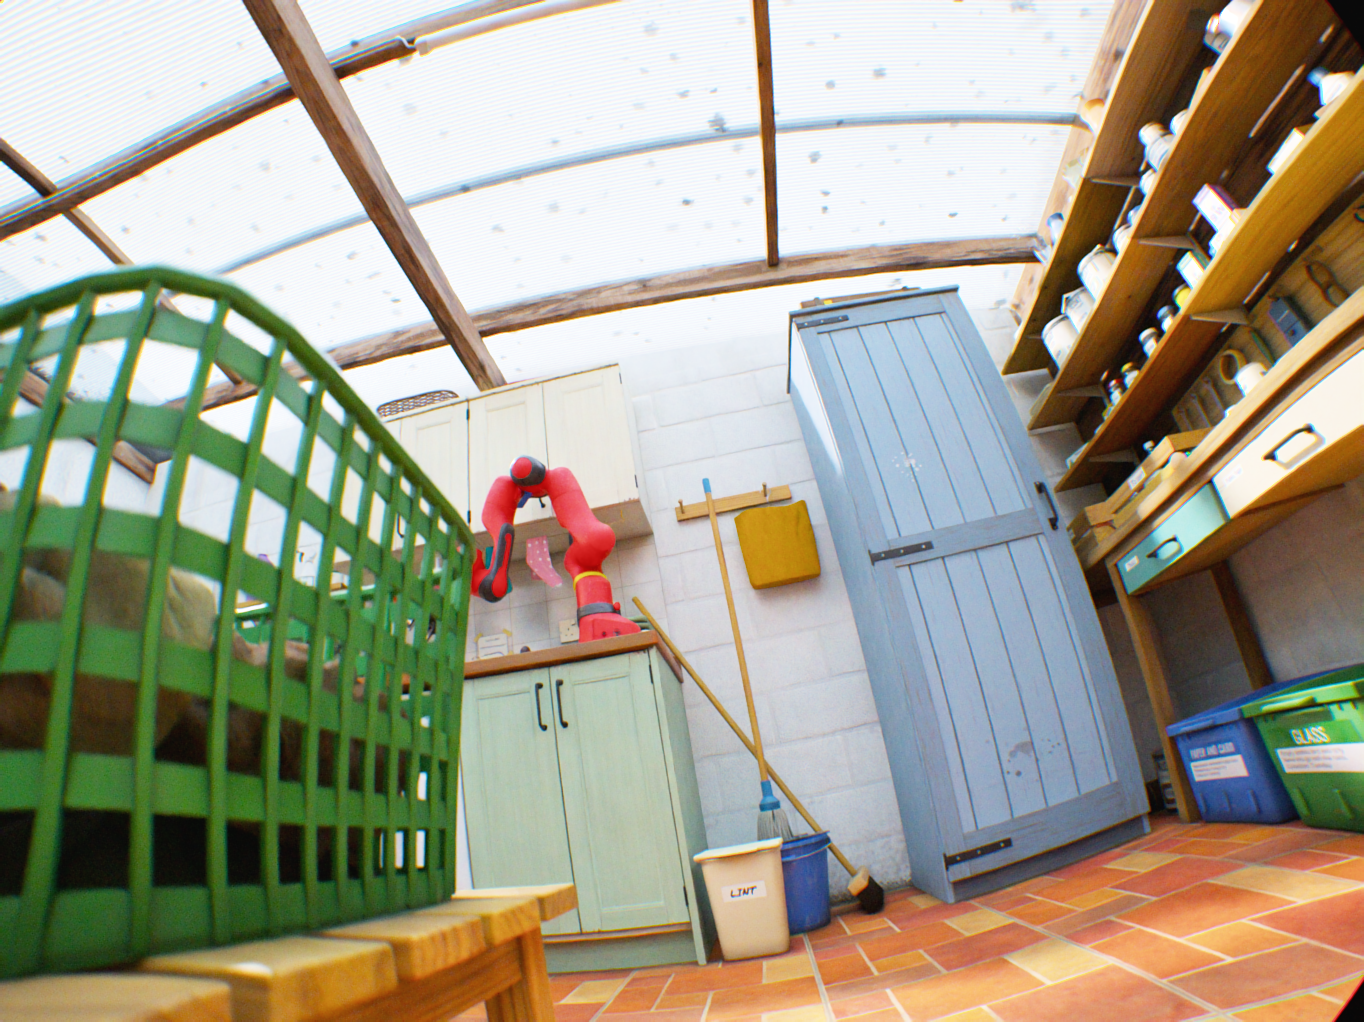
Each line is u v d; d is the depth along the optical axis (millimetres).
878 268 2416
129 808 164
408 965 222
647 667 1779
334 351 2680
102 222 1793
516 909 338
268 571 251
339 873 257
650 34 1612
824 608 2372
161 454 3207
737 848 1533
